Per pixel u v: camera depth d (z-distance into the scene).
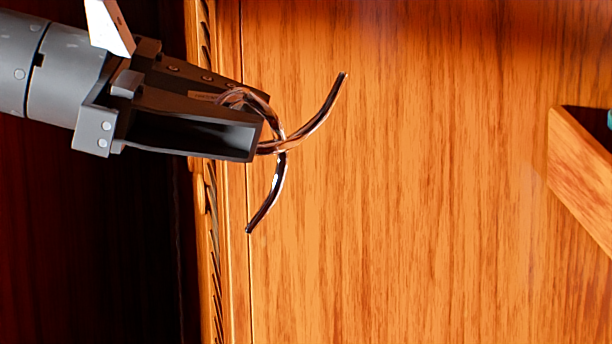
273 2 1.120
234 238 1.175
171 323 2.101
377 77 1.150
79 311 1.839
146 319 2.093
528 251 1.216
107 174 1.905
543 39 1.161
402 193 1.184
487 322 1.231
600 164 1.066
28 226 1.678
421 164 1.179
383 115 1.161
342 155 1.166
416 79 1.156
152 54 0.927
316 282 1.197
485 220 1.202
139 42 0.973
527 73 1.168
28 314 1.692
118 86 0.860
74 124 0.898
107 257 1.921
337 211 1.181
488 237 1.207
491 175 1.190
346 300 1.206
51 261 1.746
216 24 1.134
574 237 1.219
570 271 1.228
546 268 1.224
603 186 1.063
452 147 1.178
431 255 1.205
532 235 1.212
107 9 0.885
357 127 1.161
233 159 0.886
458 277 1.214
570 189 1.136
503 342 1.239
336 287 1.201
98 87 0.868
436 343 1.230
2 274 1.619
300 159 1.162
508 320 1.234
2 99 0.891
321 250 1.189
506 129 1.180
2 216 1.611
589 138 1.104
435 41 1.148
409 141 1.171
